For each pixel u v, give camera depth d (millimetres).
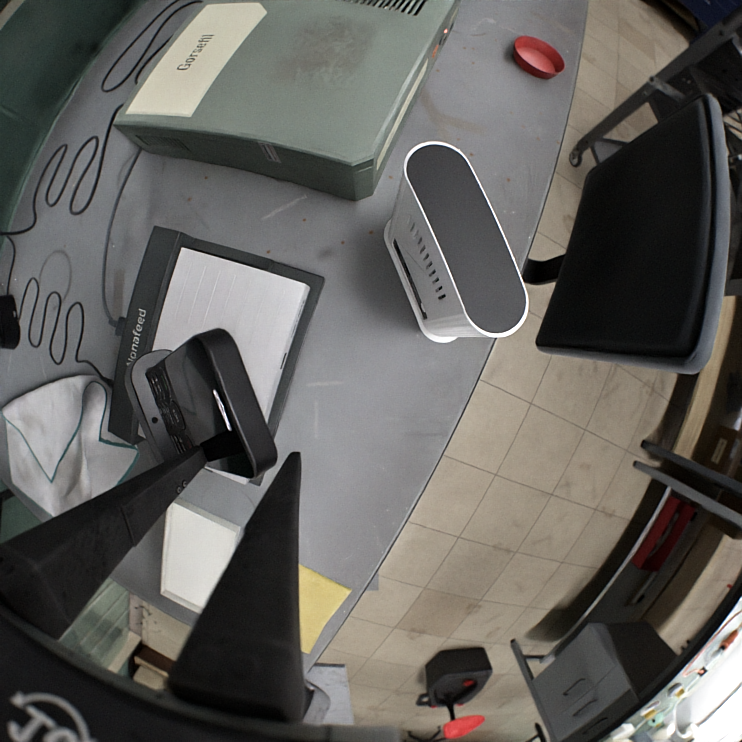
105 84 250
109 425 257
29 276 281
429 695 1097
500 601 1200
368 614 1209
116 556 69
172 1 232
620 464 1125
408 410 292
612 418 1104
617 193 350
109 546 67
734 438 811
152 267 241
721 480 639
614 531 1163
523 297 153
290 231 277
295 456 132
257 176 271
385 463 298
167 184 271
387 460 298
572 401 1098
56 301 284
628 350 284
